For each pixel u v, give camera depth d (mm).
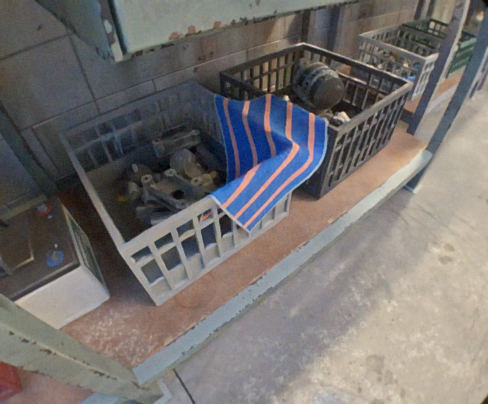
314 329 723
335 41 1213
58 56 670
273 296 791
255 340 712
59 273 472
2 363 458
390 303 756
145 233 435
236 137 683
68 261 481
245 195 528
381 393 606
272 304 775
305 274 832
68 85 731
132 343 543
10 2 520
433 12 1606
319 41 1237
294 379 644
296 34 1132
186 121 763
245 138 661
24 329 229
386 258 854
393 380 623
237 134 679
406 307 744
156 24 144
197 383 647
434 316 719
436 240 886
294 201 783
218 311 583
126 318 578
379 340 691
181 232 712
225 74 813
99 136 719
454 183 1060
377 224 943
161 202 613
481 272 793
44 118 741
